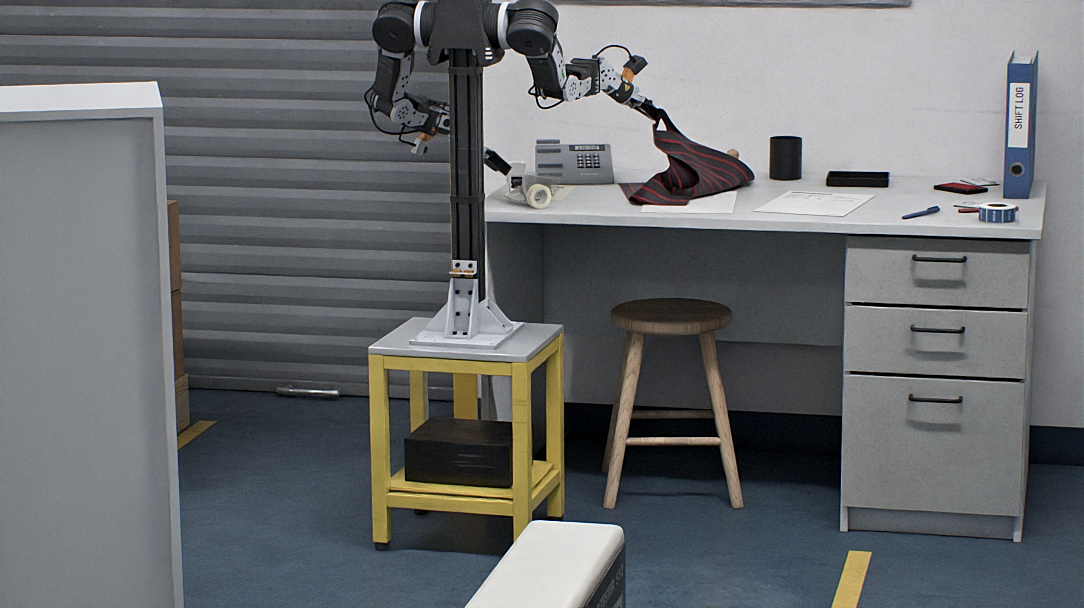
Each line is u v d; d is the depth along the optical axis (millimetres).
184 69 6638
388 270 6612
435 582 5108
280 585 5096
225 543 5387
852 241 5271
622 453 5618
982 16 5771
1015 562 5208
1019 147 5501
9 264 4346
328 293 6657
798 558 5247
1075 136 5781
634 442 5617
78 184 4338
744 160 5978
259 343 6736
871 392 5334
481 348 5197
